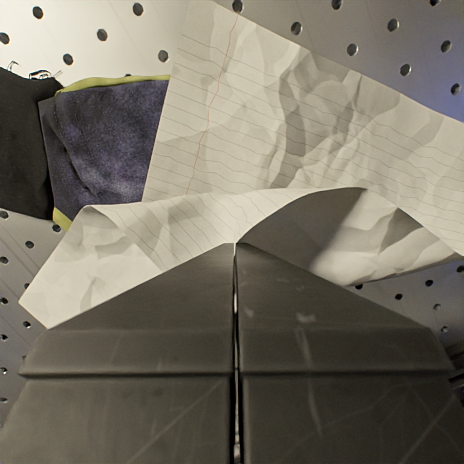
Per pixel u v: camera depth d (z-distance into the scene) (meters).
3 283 0.193
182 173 0.151
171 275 0.060
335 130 0.148
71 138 0.148
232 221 0.143
